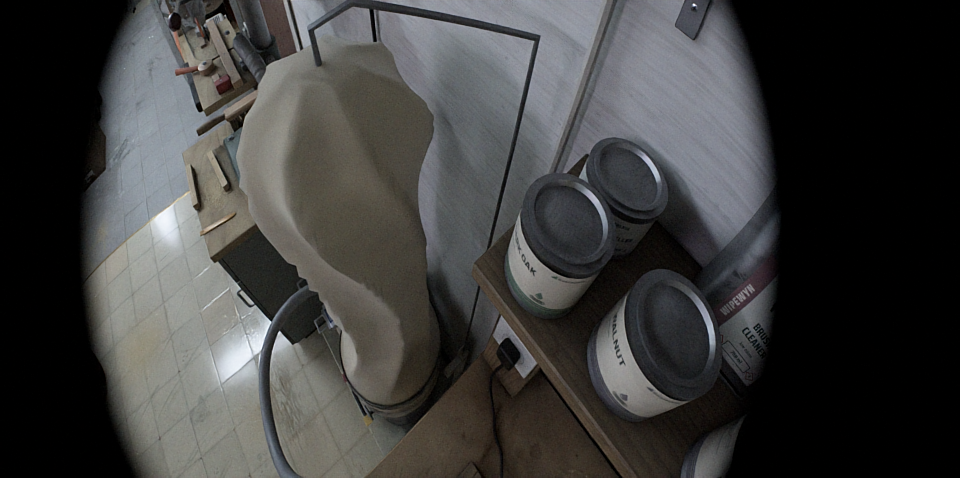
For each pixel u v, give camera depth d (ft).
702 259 0.989
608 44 0.973
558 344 0.890
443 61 1.763
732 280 0.693
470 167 2.005
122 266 5.810
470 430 2.142
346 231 1.205
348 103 1.085
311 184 1.069
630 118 1.020
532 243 0.764
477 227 2.269
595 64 1.008
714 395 0.802
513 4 1.214
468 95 1.711
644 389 0.656
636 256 1.015
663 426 0.777
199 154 3.623
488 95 1.578
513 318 0.932
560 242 0.768
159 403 4.653
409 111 1.225
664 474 0.723
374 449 4.491
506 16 1.270
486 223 2.139
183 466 4.252
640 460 0.744
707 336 0.651
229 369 4.969
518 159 1.599
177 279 5.699
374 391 2.835
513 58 1.341
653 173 0.936
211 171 3.492
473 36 1.482
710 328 0.653
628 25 0.892
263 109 1.116
